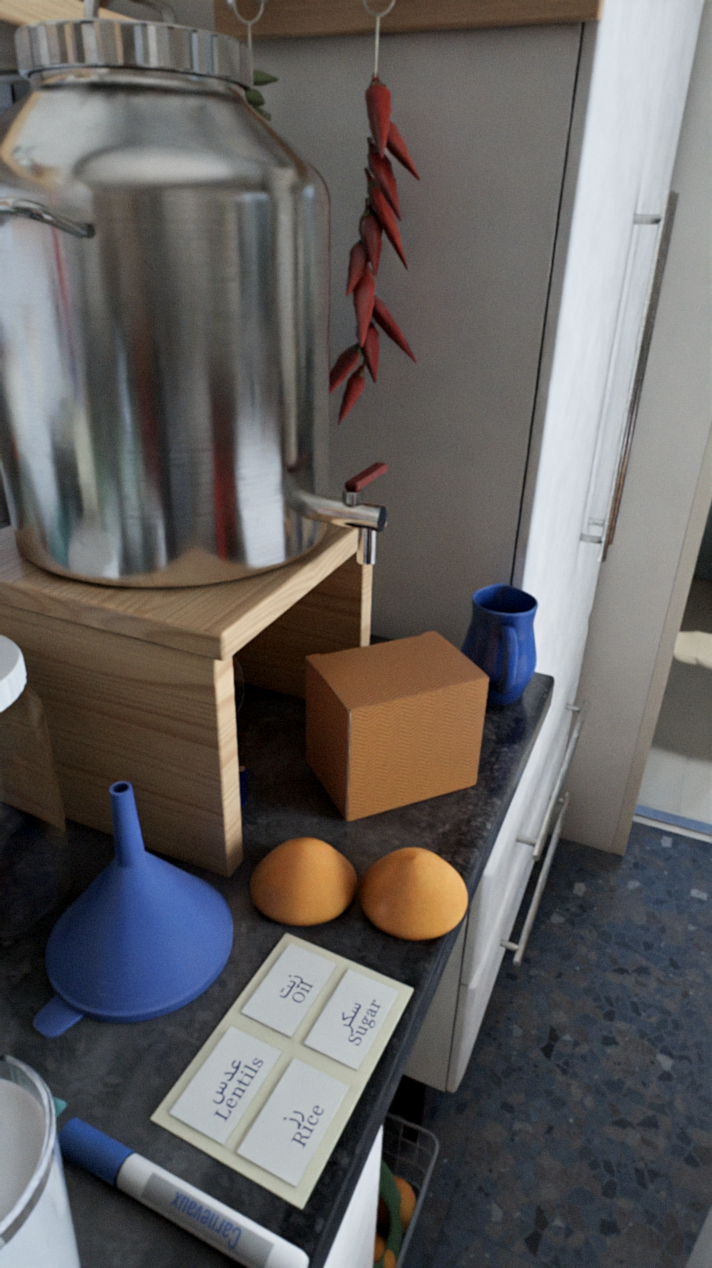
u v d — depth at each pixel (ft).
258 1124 1.326
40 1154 0.889
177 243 1.358
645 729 5.558
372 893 1.728
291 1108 1.351
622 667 5.432
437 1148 3.727
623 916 5.551
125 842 1.496
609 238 2.595
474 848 1.930
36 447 1.553
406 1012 1.528
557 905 5.626
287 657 2.456
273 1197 1.234
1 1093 0.949
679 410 4.616
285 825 1.985
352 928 1.704
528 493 2.471
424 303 2.352
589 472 3.467
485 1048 4.641
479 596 2.482
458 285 2.292
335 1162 1.282
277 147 1.466
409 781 2.028
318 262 1.584
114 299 1.380
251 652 2.507
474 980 3.588
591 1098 4.392
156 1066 1.418
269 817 2.010
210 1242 1.155
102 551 1.608
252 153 1.398
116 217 1.322
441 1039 3.742
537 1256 3.715
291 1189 1.241
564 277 2.177
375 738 1.913
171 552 1.608
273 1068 1.416
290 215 1.461
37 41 1.372
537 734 2.509
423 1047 3.822
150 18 2.327
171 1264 1.152
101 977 1.496
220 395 1.500
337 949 1.654
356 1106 1.363
